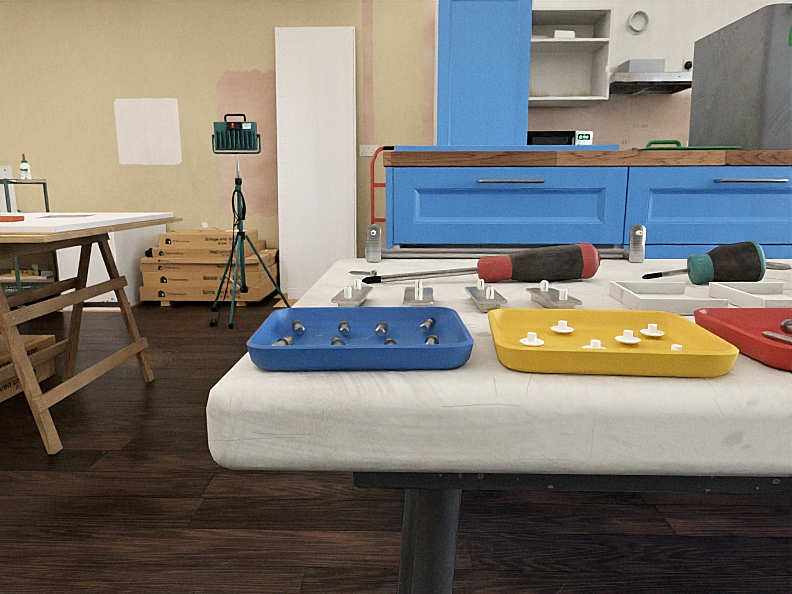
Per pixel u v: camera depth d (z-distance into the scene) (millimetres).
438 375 246
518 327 317
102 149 4426
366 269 558
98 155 4436
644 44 4173
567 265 471
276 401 235
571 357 242
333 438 235
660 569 1234
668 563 1254
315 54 4200
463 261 616
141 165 4441
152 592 1167
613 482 284
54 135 4417
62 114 4385
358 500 1507
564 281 487
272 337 290
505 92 3682
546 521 1411
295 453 237
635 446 232
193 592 1167
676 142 1662
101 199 4499
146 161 4434
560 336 300
